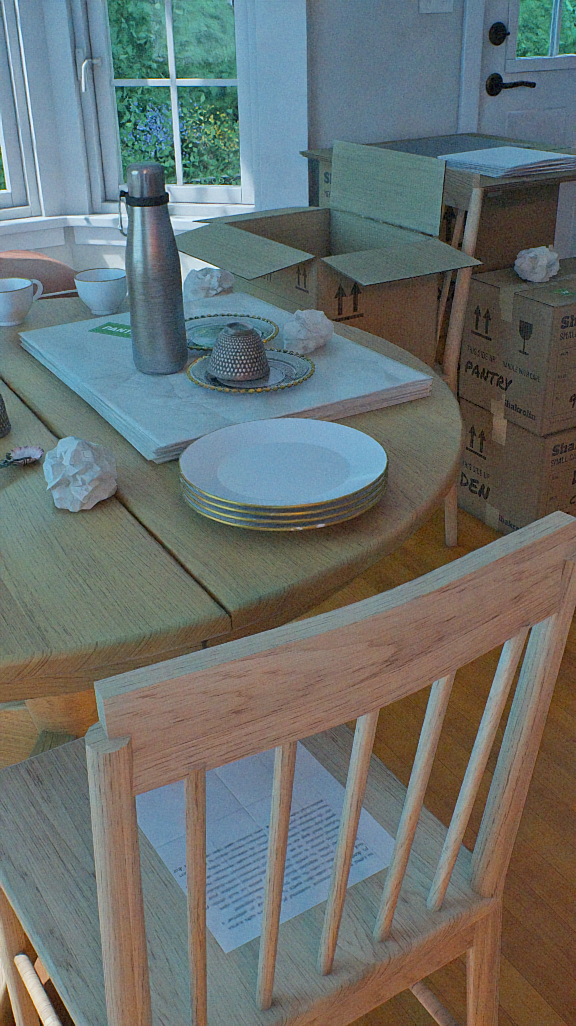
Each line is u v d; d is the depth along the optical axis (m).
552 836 1.602
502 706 0.771
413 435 1.155
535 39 7.913
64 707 1.365
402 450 1.119
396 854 0.825
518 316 2.228
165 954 0.893
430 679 0.675
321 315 1.355
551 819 1.634
